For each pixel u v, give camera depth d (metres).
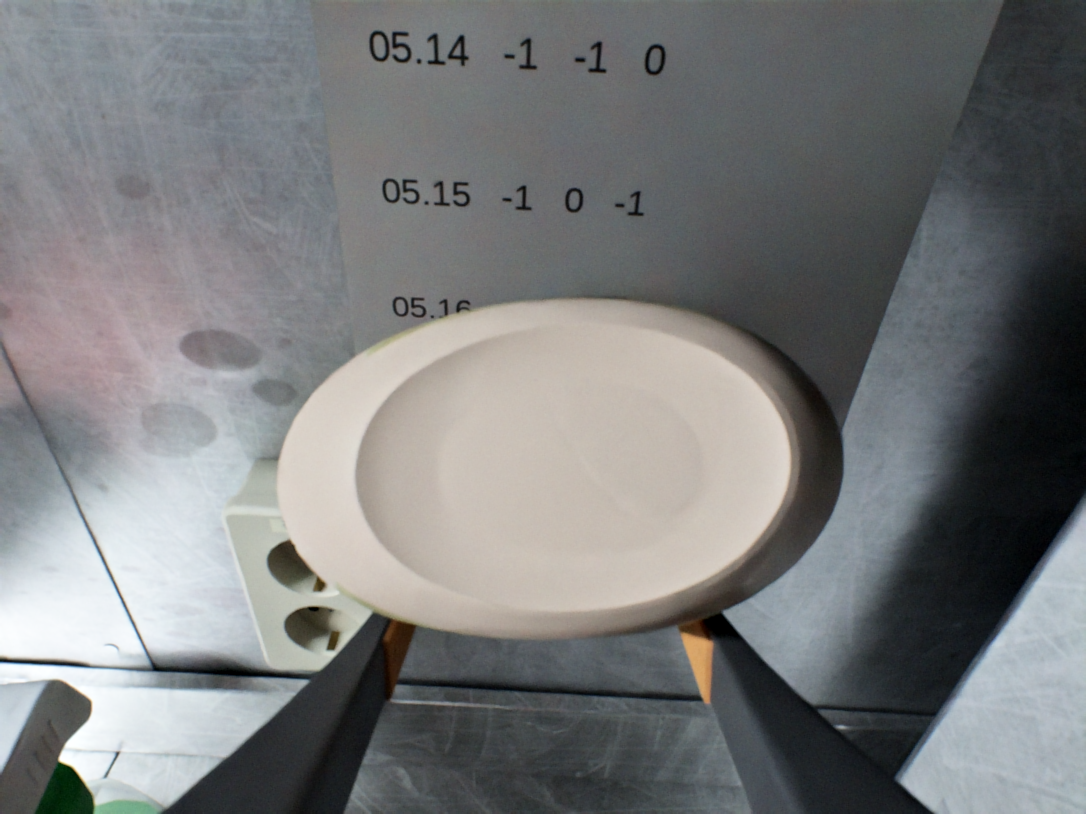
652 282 0.269
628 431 0.098
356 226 0.261
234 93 0.240
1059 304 0.273
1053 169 0.244
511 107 0.234
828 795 0.091
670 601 0.096
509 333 0.098
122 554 0.381
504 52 0.225
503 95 0.232
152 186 0.260
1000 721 0.300
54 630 0.423
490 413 0.099
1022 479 0.325
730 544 0.096
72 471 0.346
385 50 0.226
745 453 0.099
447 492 0.097
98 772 0.466
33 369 0.311
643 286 0.270
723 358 0.098
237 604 0.402
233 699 0.434
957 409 0.304
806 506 0.100
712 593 0.098
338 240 0.270
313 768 0.097
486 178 0.249
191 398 0.317
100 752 0.477
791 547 0.102
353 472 0.096
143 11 0.227
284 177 0.256
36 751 0.257
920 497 0.334
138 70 0.237
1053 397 0.298
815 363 0.287
